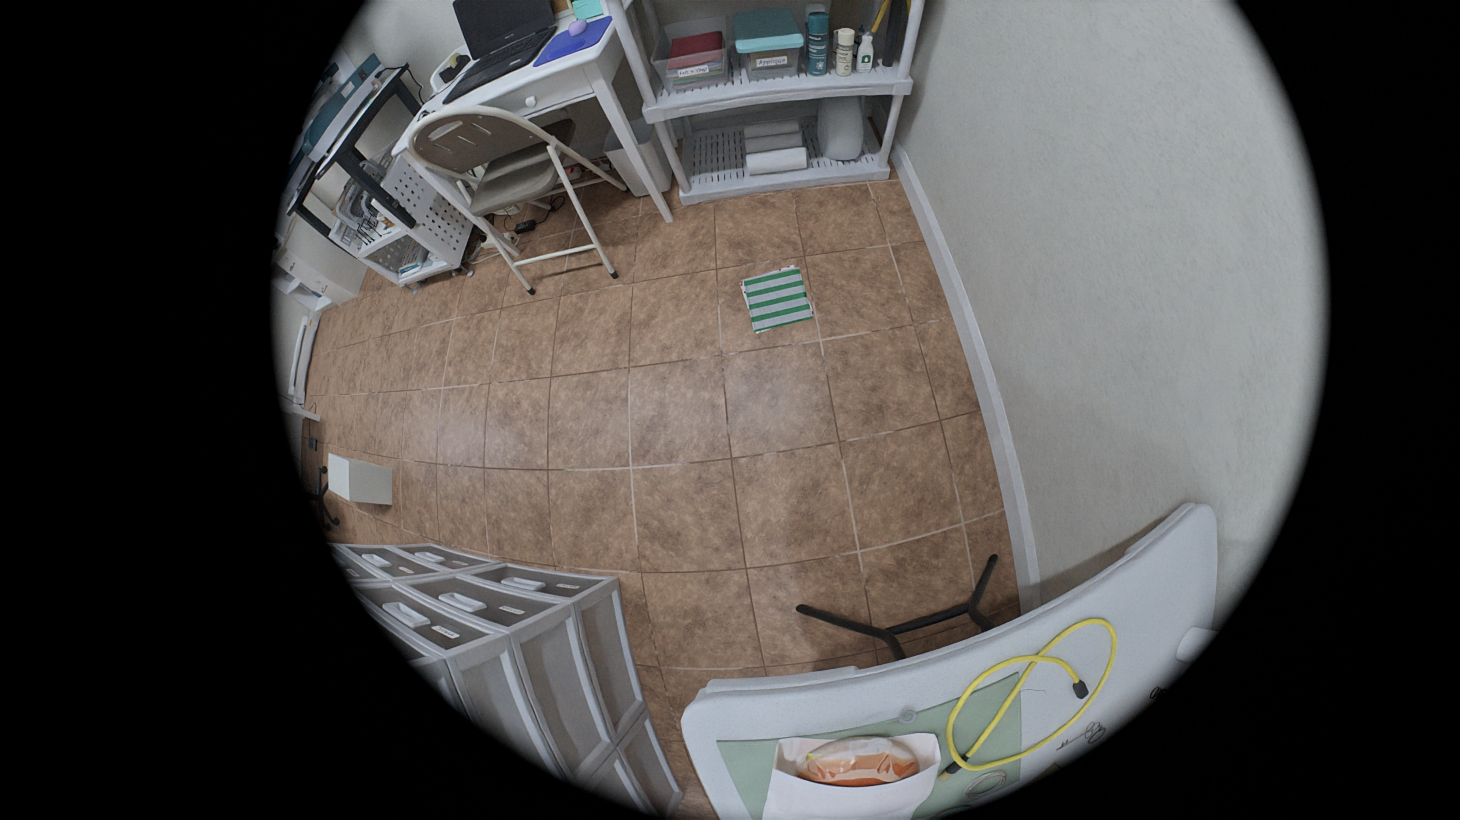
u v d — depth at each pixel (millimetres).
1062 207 589
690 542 858
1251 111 159
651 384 1056
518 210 1375
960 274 1076
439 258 1109
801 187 1394
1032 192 671
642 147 1151
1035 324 736
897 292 1189
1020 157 683
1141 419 433
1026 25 521
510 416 992
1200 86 226
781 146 1338
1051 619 215
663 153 1313
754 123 1370
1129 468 450
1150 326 415
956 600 769
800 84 963
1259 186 182
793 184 1365
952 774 132
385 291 1225
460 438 940
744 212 1341
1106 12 327
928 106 1052
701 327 1138
